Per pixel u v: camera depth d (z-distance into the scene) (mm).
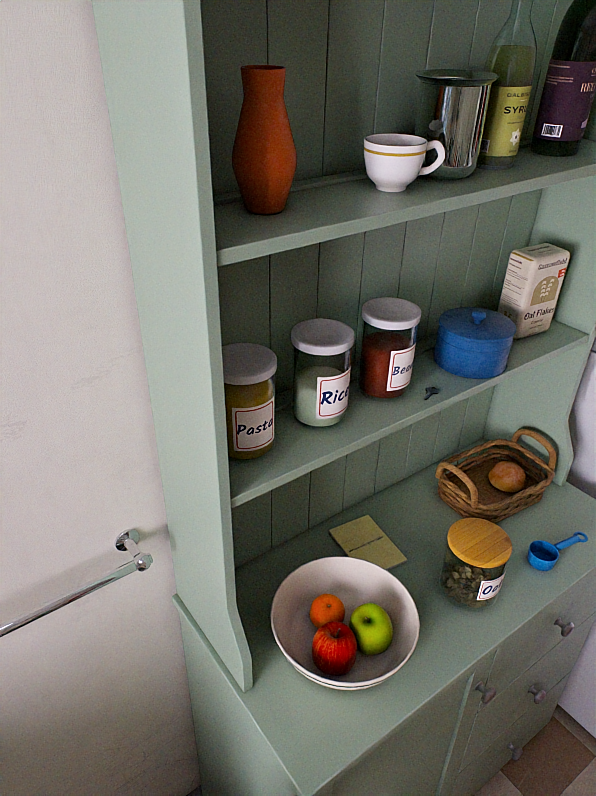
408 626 1045
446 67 931
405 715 967
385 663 1024
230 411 838
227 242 649
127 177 705
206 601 1002
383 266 1050
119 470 956
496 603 1145
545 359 1175
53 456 873
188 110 544
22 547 915
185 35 511
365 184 851
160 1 524
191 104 539
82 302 792
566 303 1258
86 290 788
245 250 648
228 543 854
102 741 1254
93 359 839
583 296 1223
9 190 683
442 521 1317
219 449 757
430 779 1294
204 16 690
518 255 1142
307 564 1115
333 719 959
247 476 860
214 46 711
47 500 902
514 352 1171
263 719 957
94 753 1257
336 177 880
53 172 701
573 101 958
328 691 996
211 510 839
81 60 667
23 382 795
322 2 766
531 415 1420
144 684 1250
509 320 1108
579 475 1492
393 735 1004
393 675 1021
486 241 1191
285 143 683
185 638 1202
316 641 993
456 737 1237
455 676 1023
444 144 838
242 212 736
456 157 846
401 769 1141
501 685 1261
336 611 1062
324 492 1260
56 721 1142
